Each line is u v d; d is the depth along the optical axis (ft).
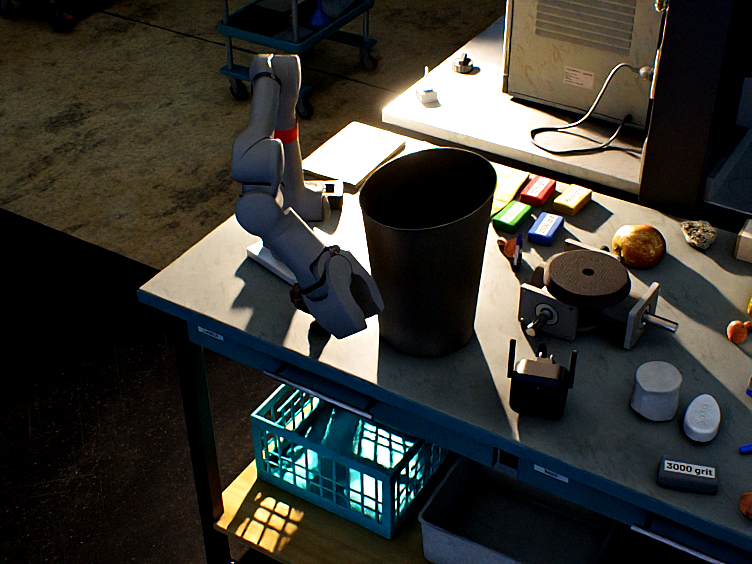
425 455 8.185
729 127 7.619
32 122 14.612
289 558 7.979
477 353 6.437
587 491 5.976
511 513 8.277
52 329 11.189
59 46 16.432
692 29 6.850
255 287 6.958
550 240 7.238
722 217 7.562
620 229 7.144
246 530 8.187
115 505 9.335
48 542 9.029
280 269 7.002
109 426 10.082
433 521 7.974
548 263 6.640
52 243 12.386
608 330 6.589
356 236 7.390
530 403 5.952
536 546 8.029
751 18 7.149
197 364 7.390
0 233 12.552
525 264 7.121
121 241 12.425
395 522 8.082
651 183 7.569
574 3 8.011
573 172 7.992
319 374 6.440
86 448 9.865
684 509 5.494
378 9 17.369
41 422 10.132
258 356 6.892
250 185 5.468
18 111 14.855
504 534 8.120
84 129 14.449
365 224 5.926
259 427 8.233
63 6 16.598
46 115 14.759
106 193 13.219
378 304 5.720
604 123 8.429
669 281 6.963
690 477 5.556
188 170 13.614
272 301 6.844
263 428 8.210
